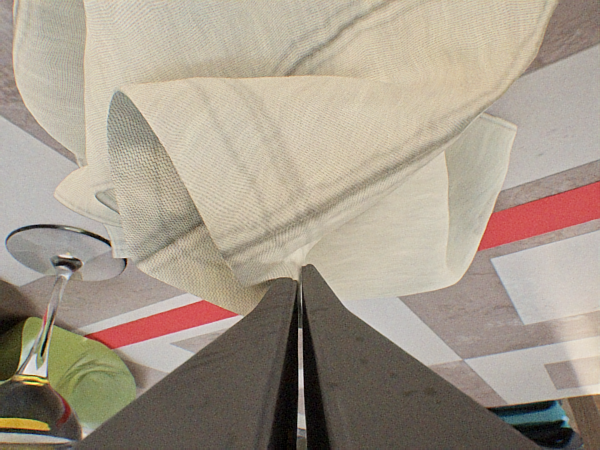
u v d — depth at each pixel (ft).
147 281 0.777
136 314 0.897
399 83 0.320
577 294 0.864
